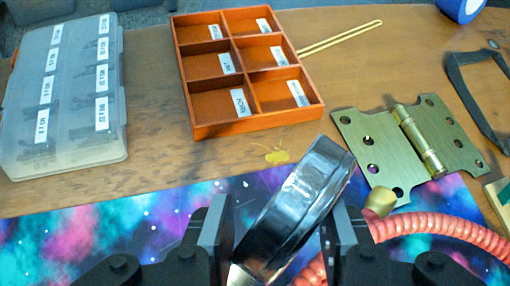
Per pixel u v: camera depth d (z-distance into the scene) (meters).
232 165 0.293
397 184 0.284
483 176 0.299
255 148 0.304
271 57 0.371
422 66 0.387
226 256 0.121
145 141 0.302
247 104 0.330
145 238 0.250
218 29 0.396
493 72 0.398
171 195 0.272
